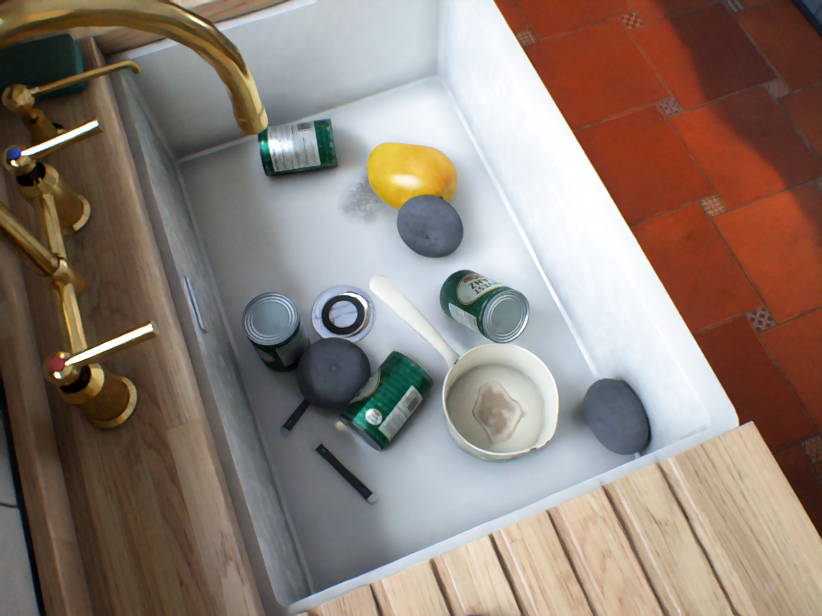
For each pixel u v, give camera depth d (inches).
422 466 36.29
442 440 36.80
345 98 44.68
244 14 36.91
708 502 25.44
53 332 28.29
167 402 27.11
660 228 70.46
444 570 24.91
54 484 24.94
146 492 25.80
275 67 40.17
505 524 26.82
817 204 71.34
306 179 43.08
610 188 72.31
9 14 16.27
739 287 67.87
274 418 37.35
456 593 24.60
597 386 34.87
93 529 25.30
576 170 32.93
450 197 40.42
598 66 78.49
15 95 28.90
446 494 35.73
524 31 80.55
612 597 24.25
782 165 73.21
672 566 24.61
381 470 36.24
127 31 34.93
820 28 79.31
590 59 78.88
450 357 35.78
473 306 35.34
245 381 38.12
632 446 33.90
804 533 24.97
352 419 34.53
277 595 26.30
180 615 24.17
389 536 34.97
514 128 37.37
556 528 25.42
